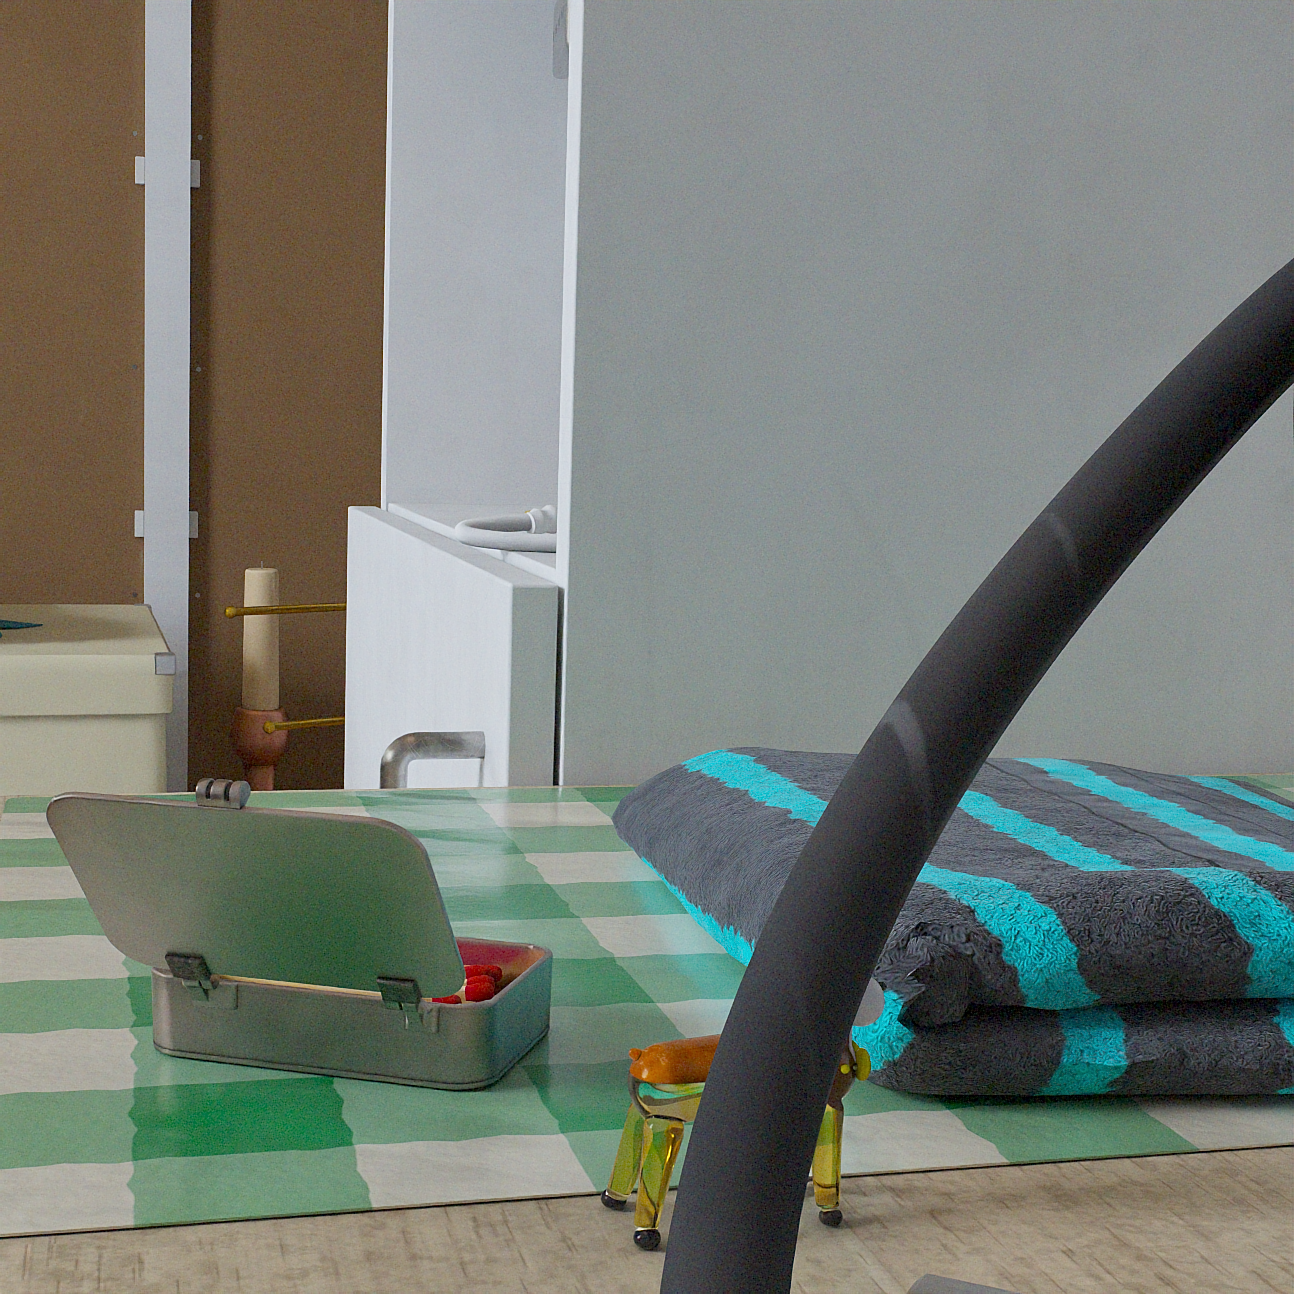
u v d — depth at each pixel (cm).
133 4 162.4
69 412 164.8
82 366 164.6
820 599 69.4
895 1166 33.5
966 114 68.7
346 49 167.0
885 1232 31.0
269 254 167.4
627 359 66.7
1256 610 73.8
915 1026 36.2
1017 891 37.7
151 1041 38.8
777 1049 11.6
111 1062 37.5
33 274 162.8
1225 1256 30.5
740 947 42.7
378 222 169.3
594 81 65.3
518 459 115.0
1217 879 38.1
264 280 167.5
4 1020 39.8
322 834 33.0
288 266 167.9
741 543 68.5
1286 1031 37.3
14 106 161.0
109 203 163.7
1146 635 72.8
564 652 67.4
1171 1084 36.4
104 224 163.8
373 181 168.8
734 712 69.1
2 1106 35.0
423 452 113.6
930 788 12.9
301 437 169.8
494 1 111.6
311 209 167.8
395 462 113.2
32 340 163.4
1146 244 71.0
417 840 32.6
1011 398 70.4
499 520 79.3
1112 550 14.1
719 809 49.5
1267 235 72.1
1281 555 73.8
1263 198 71.9
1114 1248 30.6
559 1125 34.9
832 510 69.2
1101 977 36.5
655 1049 30.6
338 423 170.5
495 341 113.9
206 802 33.2
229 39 164.6
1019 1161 33.9
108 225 163.9
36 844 55.5
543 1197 31.9
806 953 12.0
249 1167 32.6
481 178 112.6
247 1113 35.1
